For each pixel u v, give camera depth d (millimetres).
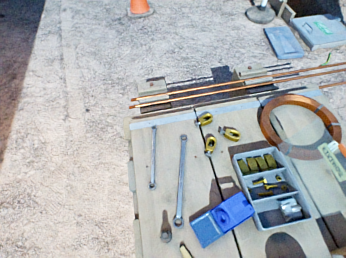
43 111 1425
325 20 1773
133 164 646
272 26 1855
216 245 486
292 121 663
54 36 1891
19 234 1016
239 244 487
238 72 1028
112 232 1006
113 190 1116
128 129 716
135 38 1832
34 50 1791
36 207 1082
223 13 1995
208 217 512
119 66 1643
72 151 1251
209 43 1757
